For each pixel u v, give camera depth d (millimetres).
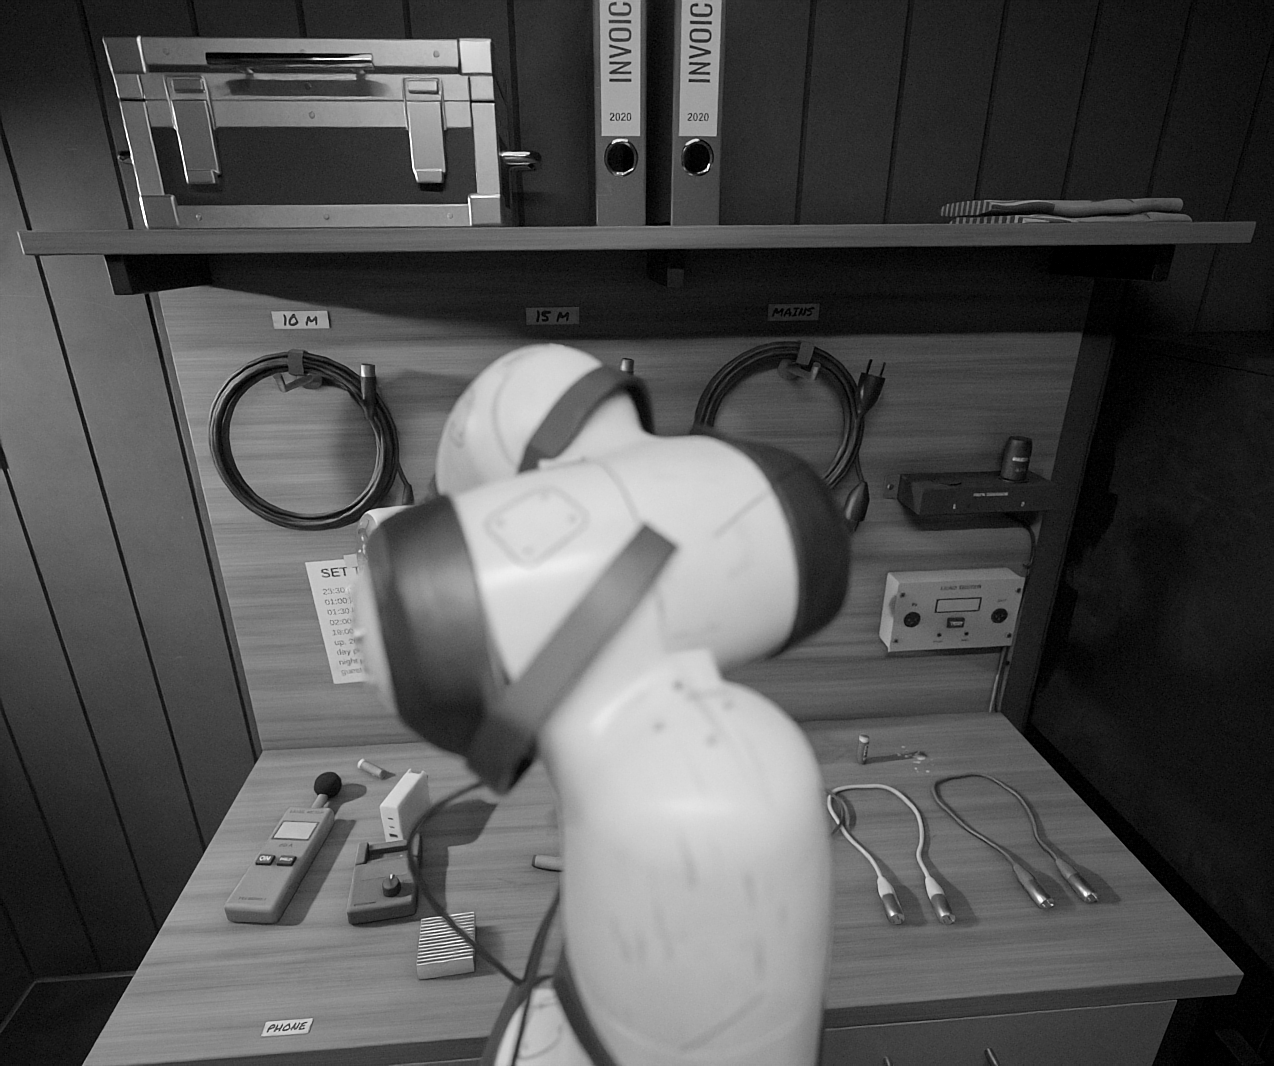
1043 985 805
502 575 266
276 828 992
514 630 263
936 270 987
